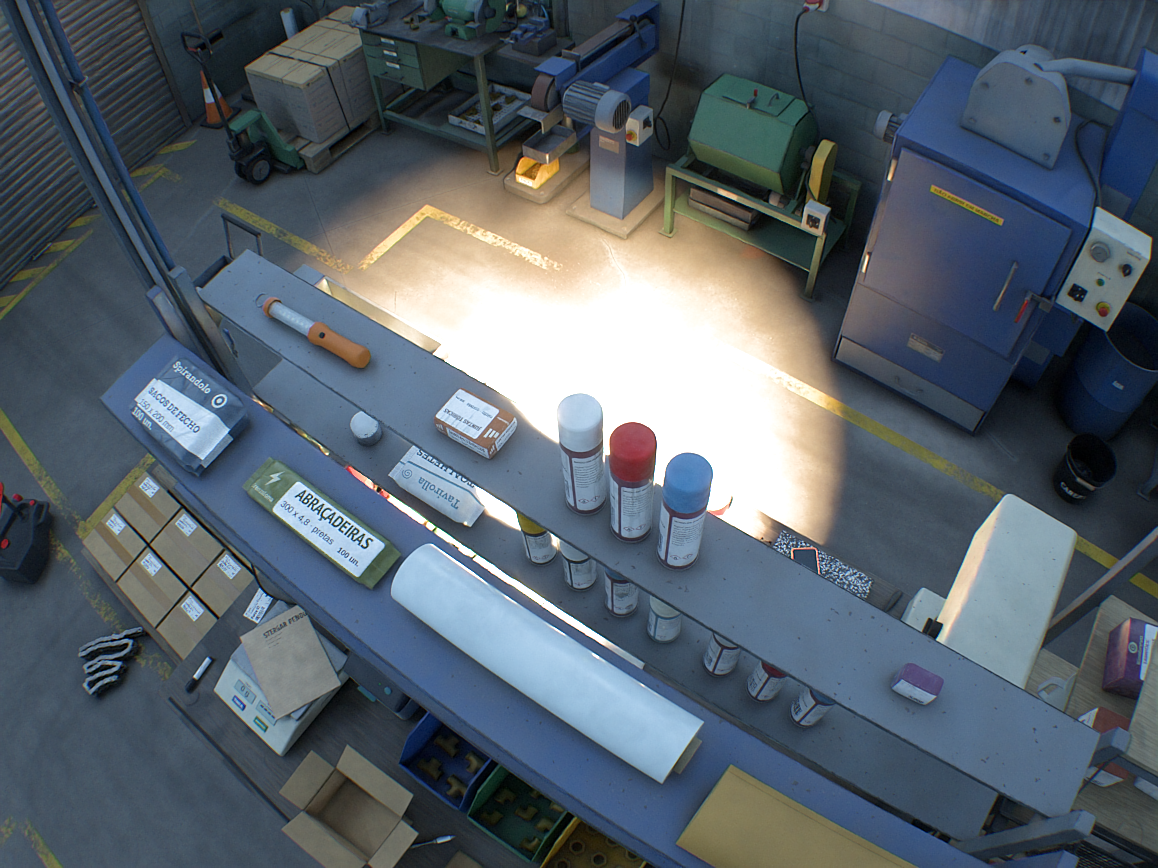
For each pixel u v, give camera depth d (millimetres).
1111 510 3111
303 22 5565
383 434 1774
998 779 946
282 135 4777
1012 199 2399
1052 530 1395
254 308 1529
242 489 1310
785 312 3848
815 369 3641
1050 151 2388
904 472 3305
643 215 4238
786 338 3754
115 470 3504
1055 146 2358
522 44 3709
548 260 4118
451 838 1798
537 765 1036
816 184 3520
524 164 4402
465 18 3816
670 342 3767
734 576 1163
